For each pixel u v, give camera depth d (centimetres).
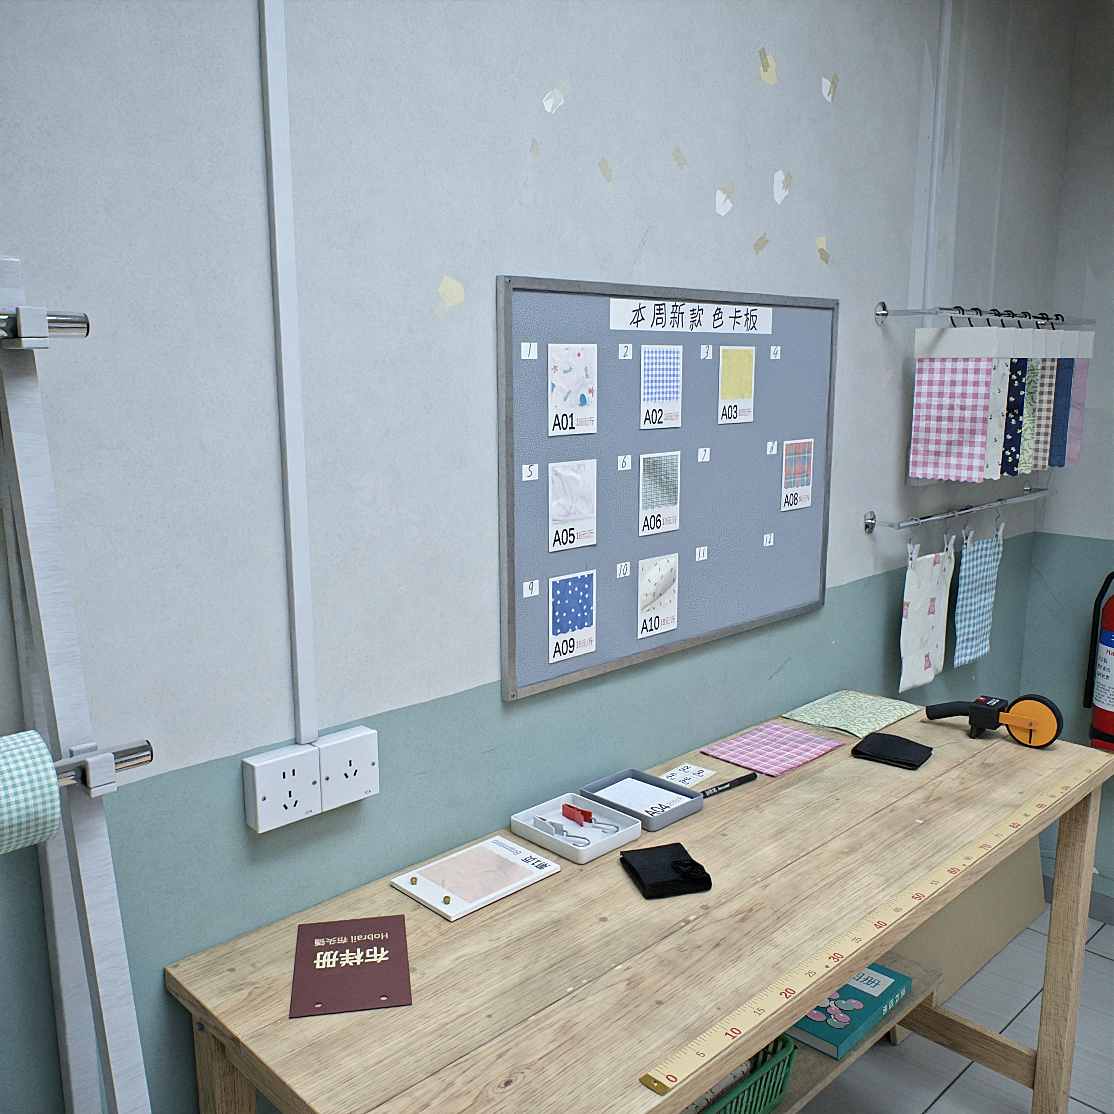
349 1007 111.9
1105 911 282.2
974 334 206.2
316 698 130.0
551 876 140.9
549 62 142.5
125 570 111.1
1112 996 250.2
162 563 113.8
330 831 134.1
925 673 232.0
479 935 126.4
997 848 148.8
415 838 144.3
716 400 176.3
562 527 154.3
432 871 140.5
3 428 97.0
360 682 134.3
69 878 107.0
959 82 222.1
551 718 160.2
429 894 134.4
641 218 159.3
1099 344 264.8
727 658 190.7
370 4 122.3
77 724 98.4
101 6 101.9
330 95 120.3
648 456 165.7
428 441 136.8
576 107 147.0
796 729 195.3
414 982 116.8
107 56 102.9
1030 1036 235.5
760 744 188.1
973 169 231.7
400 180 128.4
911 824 156.4
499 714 152.3
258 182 115.6
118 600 111.0
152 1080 121.2
